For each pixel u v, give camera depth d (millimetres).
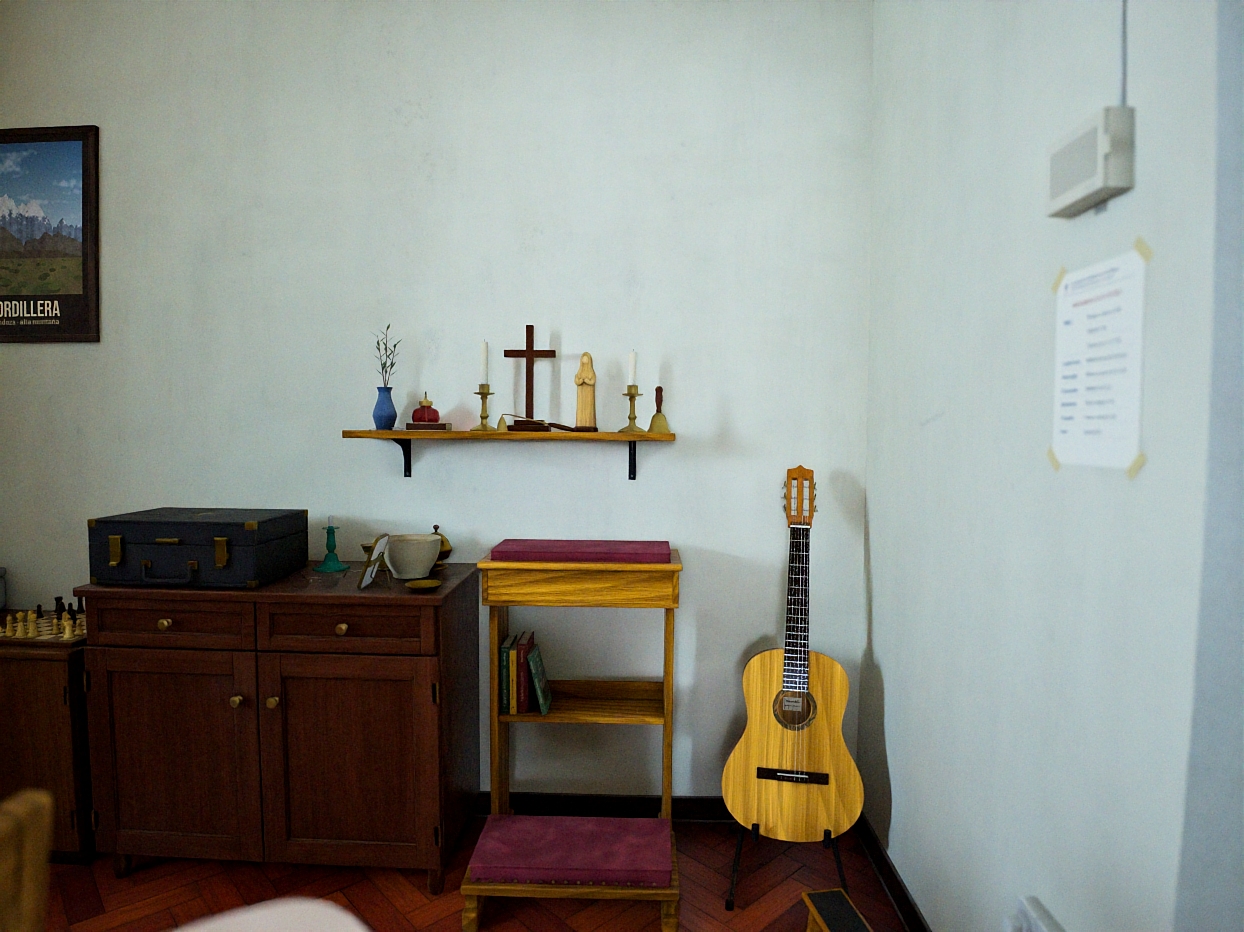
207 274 2173
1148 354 932
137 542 1788
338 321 2172
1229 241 816
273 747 1789
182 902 1775
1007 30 1299
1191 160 850
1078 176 1014
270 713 1784
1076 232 1094
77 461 2211
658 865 1709
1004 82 1314
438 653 1788
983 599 1395
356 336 2173
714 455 2168
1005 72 1310
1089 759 1044
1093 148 976
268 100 2143
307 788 1802
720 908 1803
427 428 1988
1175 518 880
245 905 1774
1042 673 1179
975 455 1439
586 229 2143
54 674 1826
